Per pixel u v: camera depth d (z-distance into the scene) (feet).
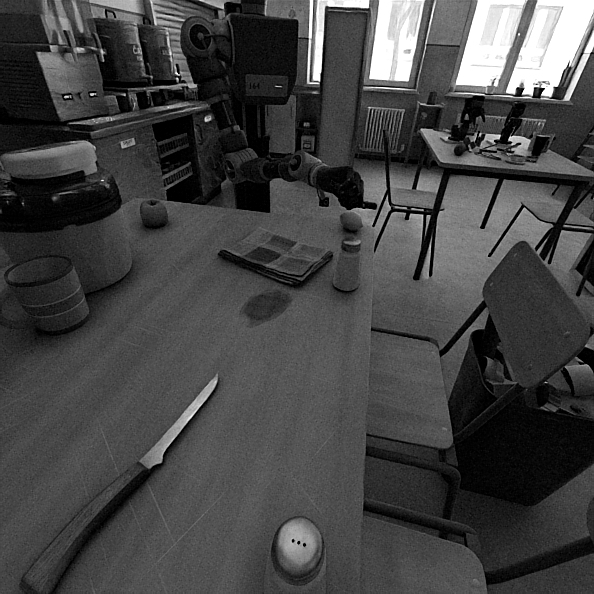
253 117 3.889
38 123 5.763
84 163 1.957
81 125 5.466
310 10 13.489
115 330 1.866
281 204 10.607
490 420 2.850
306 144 15.202
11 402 1.460
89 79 6.111
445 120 14.787
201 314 2.017
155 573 1.005
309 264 2.436
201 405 1.493
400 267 7.639
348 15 9.230
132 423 1.405
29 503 1.142
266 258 2.542
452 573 1.832
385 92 14.579
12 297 2.065
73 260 1.940
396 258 7.989
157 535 1.084
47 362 1.654
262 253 2.595
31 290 1.611
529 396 2.825
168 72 8.106
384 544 1.927
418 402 2.754
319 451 1.344
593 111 13.676
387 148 6.198
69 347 1.743
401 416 2.636
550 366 1.841
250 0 2.946
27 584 0.932
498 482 3.362
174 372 1.640
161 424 1.407
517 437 2.876
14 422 1.383
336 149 11.313
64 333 1.820
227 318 1.998
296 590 0.779
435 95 13.766
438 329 5.884
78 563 1.016
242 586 0.990
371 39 13.935
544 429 2.738
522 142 7.748
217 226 3.073
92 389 1.535
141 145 6.677
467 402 3.143
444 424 2.596
